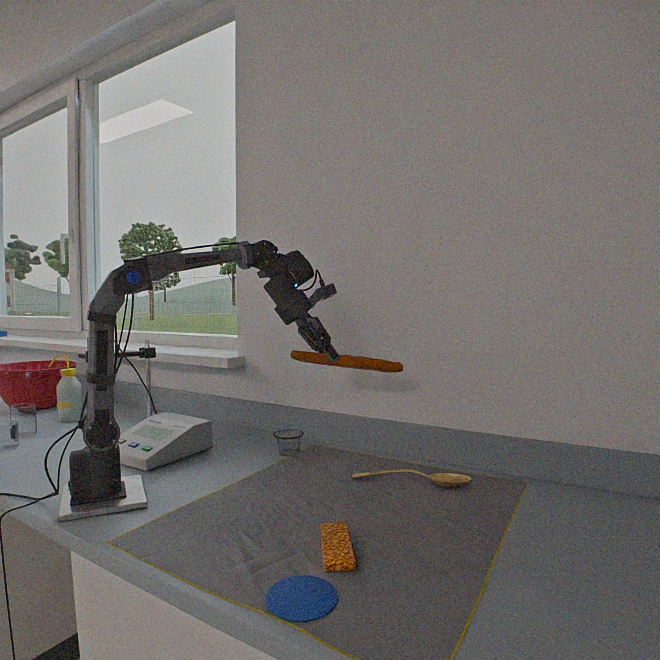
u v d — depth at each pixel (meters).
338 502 0.829
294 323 1.249
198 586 0.575
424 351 1.060
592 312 0.874
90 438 0.785
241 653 0.534
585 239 0.874
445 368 1.035
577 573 0.592
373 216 1.109
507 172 0.943
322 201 1.183
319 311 1.205
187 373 1.484
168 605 0.601
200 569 0.614
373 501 0.832
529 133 0.916
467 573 0.601
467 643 0.472
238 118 1.317
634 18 0.804
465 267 1.000
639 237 0.826
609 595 0.542
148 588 0.603
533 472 0.927
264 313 1.302
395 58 1.057
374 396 1.133
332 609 0.530
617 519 0.740
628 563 0.610
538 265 0.922
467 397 1.012
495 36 0.937
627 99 0.821
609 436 0.869
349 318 1.159
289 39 1.210
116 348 0.858
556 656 0.448
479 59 0.958
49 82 2.024
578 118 0.867
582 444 0.895
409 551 0.659
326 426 1.188
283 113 1.233
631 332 0.841
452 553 0.652
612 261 0.852
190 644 0.583
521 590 0.561
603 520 0.738
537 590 0.560
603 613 0.510
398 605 0.537
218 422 1.394
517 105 0.924
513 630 0.489
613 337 0.857
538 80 0.900
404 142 1.058
